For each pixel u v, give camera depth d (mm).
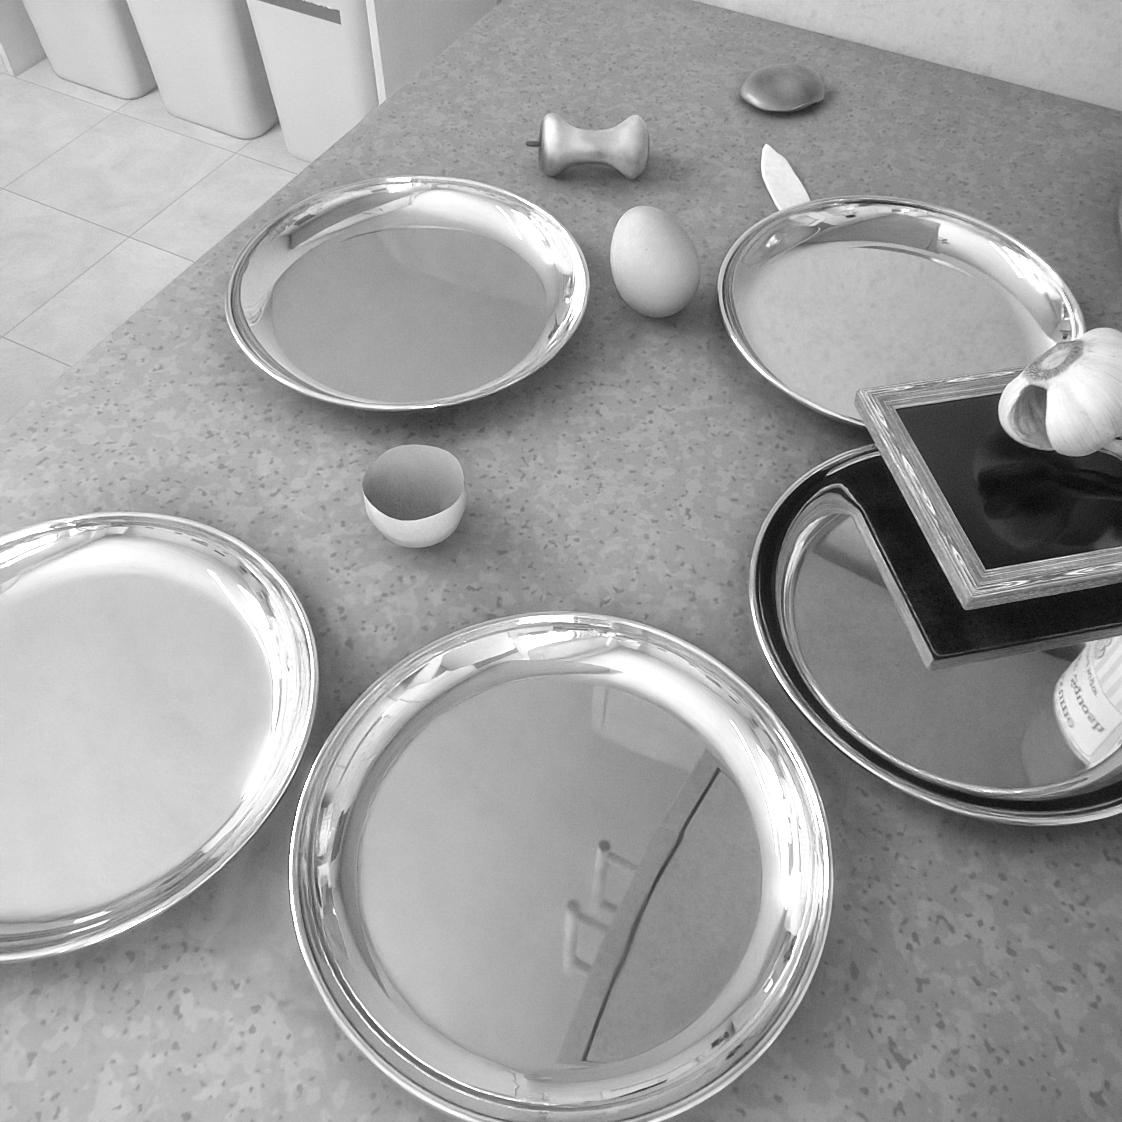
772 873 355
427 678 390
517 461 468
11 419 478
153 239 2018
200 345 510
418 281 540
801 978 320
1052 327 520
